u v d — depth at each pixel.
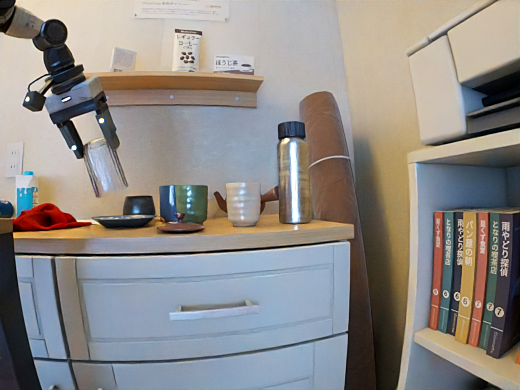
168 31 0.834
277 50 0.939
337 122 0.804
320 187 0.769
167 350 0.357
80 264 0.331
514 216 0.218
